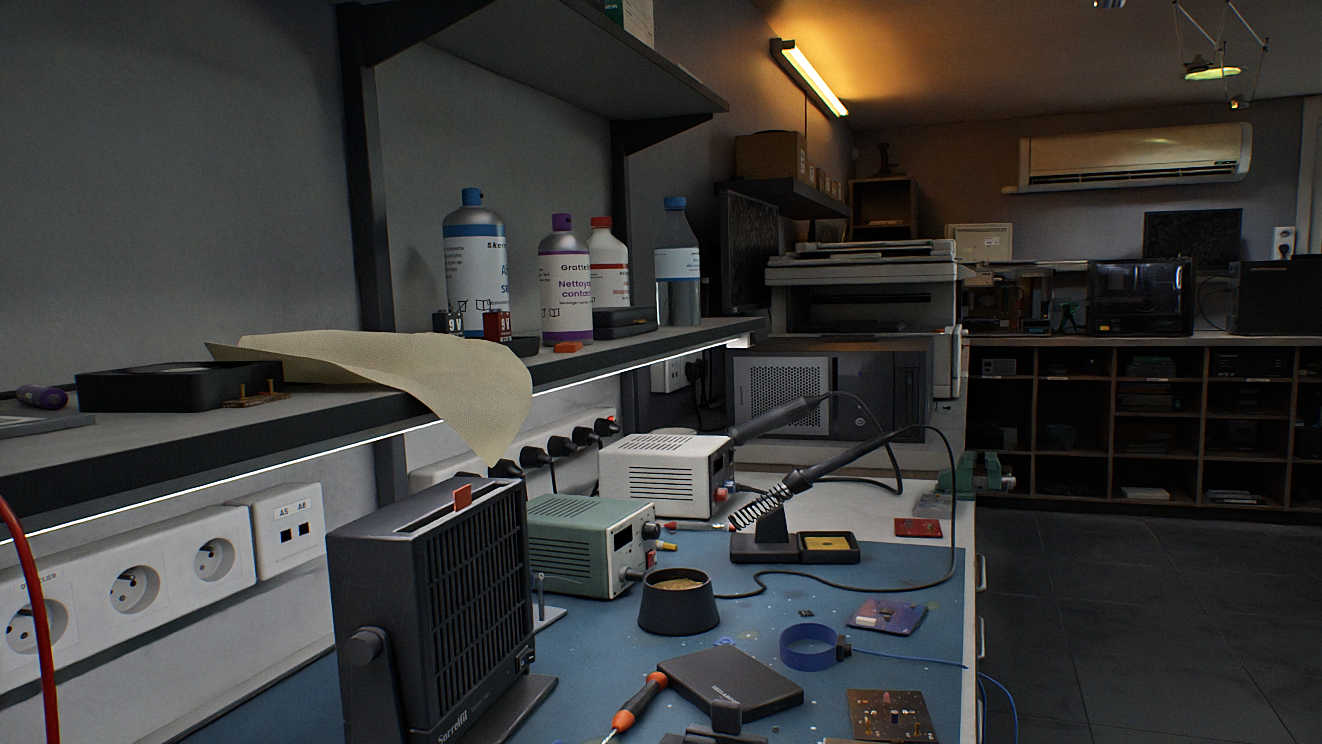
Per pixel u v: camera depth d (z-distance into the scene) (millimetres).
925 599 928
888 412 1577
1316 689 2336
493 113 1176
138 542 639
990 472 1330
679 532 1199
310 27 851
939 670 761
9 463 350
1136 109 4299
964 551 1085
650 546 1024
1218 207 4252
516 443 1161
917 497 1362
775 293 2228
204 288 738
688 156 1980
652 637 847
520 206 1250
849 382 1590
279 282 818
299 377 580
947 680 741
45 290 612
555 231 915
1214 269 4139
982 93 3841
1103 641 2672
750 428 1389
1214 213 4105
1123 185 4264
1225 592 3049
